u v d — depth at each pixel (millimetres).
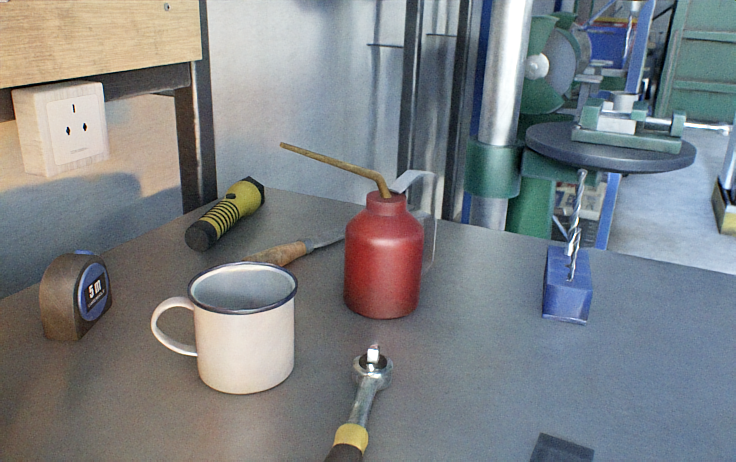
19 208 792
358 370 507
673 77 5895
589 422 485
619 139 1043
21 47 562
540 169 1137
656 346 594
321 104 1500
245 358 483
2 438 440
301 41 1360
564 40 1516
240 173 1236
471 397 507
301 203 925
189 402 486
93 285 568
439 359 557
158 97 986
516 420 483
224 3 1094
